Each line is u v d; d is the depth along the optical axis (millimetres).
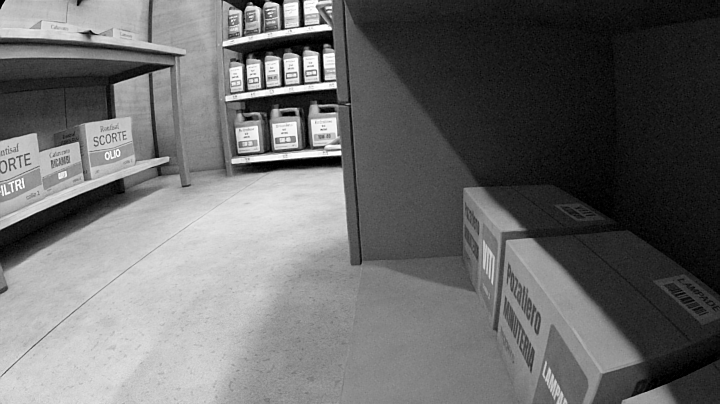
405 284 534
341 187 1753
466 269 558
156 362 528
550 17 439
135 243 1138
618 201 556
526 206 444
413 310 463
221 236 1167
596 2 327
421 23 519
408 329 423
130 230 1296
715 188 300
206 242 1117
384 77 546
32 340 518
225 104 2199
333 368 533
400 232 612
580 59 515
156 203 1741
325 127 2233
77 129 1385
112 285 812
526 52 520
